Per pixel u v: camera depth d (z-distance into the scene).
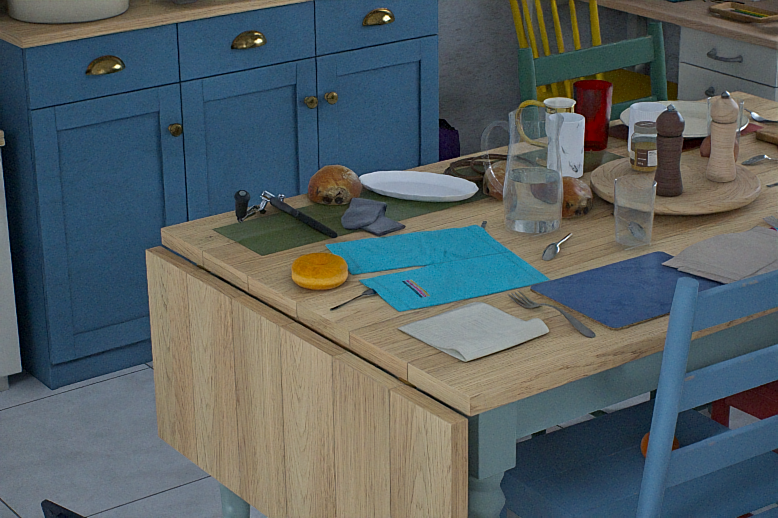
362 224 3.105
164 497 3.766
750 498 2.794
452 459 2.471
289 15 4.363
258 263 2.963
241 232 3.107
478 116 5.420
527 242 3.043
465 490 2.505
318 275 2.823
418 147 4.745
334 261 2.854
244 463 2.998
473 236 3.066
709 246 2.952
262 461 2.942
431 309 2.761
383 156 4.681
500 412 2.558
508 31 5.394
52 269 4.166
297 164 4.519
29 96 4.002
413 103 4.691
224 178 4.396
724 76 4.682
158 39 4.160
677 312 2.434
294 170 4.519
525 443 2.988
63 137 4.092
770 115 3.767
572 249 3.007
